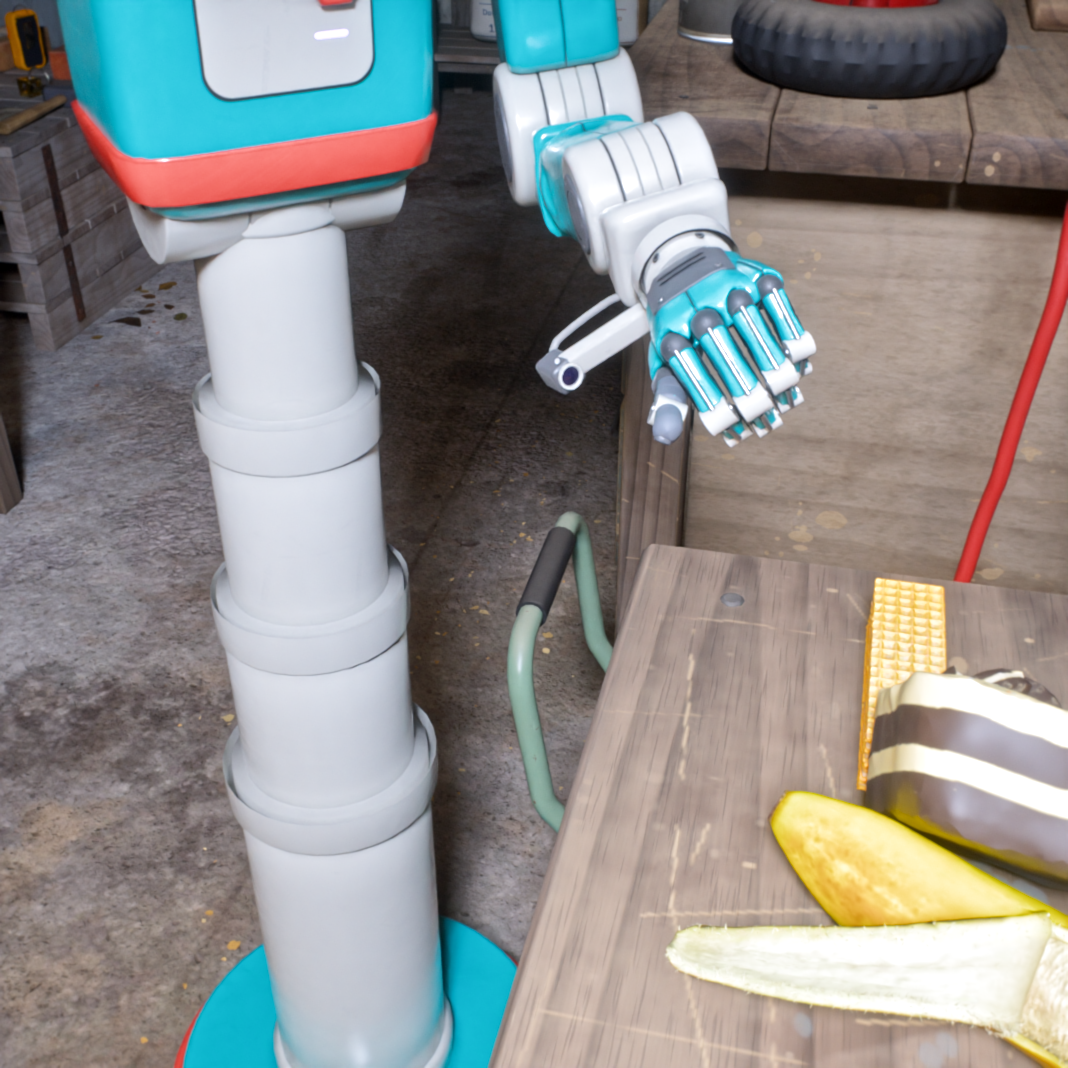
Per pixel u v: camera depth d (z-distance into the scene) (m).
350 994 1.034
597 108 0.711
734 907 0.388
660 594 0.524
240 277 0.728
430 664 1.899
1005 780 0.335
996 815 0.335
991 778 0.336
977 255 1.230
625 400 1.332
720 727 0.456
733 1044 0.349
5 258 2.712
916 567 1.431
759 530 1.453
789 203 1.246
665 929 0.382
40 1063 1.346
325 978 1.024
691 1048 0.348
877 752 0.387
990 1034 0.351
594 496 2.296
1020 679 0.362
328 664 0.856
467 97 4.611
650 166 0.542
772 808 0.423
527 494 2.304
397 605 0.877
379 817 0.932
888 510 1.401
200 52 0.621
